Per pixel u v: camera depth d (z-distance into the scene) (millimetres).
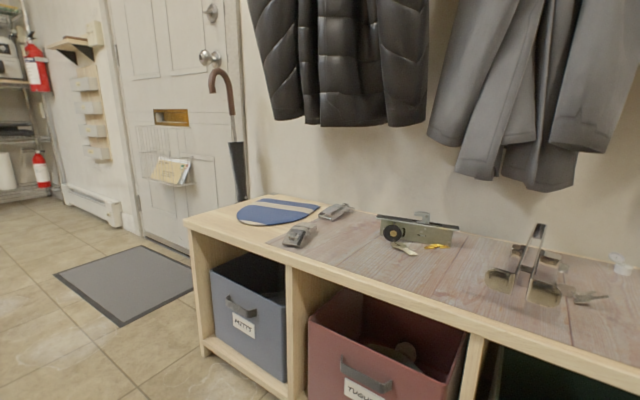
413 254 636
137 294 1290
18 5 2303
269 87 850
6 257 1614
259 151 1159
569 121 485
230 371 915
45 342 1023
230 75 1138
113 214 1960
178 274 1452
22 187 2484
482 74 550
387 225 712
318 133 987
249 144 1183
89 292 1301
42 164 2437
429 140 793
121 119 1706
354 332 917
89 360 950
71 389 851
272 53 796
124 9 1480
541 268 499
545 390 686
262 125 1122
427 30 606
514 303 476
